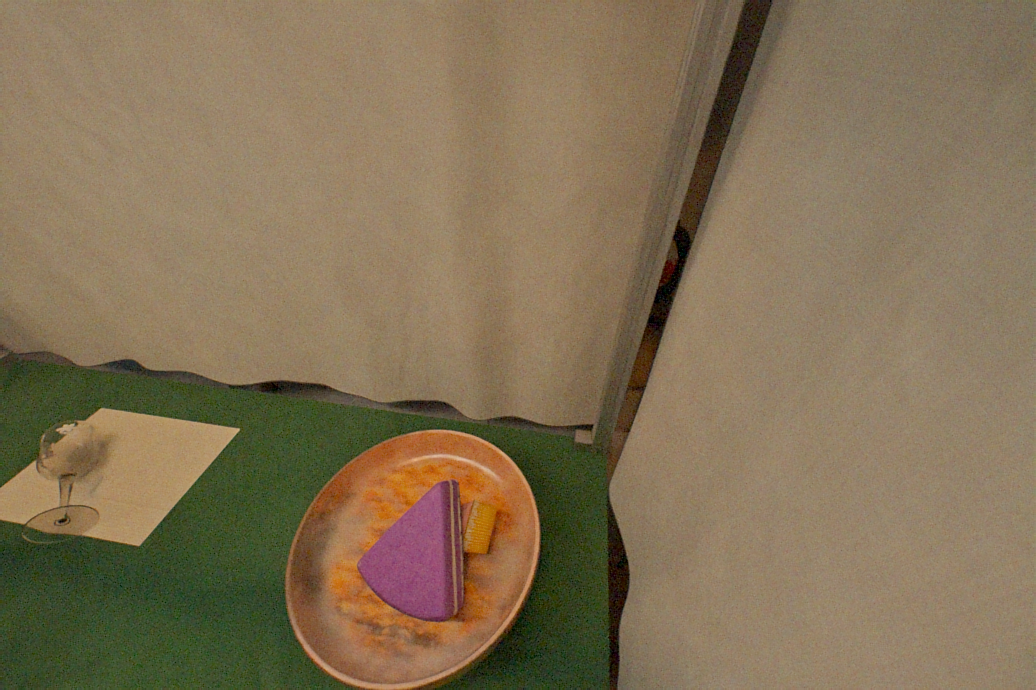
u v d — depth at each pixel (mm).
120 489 616
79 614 491
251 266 602
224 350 727
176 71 420
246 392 775
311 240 529
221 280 633
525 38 358
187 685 442
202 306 661
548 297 537
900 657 120
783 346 231
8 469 639
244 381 782
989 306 111
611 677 1086
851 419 157
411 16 344
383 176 464
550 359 613
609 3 324
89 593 508
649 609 381
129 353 817
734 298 281
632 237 466
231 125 442
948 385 119
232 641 473
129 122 475
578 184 427
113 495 609
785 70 229
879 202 170
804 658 159
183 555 545
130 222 560
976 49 134
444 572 396
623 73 356
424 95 383
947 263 126
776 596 182
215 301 659
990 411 105
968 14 138
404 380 725
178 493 613
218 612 495
